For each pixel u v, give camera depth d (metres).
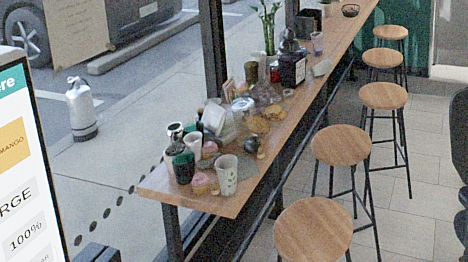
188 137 1.595
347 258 1.648
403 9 4.250
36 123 0.855
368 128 3.473
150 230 2.471
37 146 0.859
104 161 3.078
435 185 2.825
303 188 2.804
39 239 0.876
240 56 4.892
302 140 3.311
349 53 4.538
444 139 3.323
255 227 2.145
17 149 0.818
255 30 5.732
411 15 4.242
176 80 4.314
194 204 1.403
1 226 0.798
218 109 1.686
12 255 0.821
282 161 2.954
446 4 4.164
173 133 1.563
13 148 0.810
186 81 4.292
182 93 4.052
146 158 3.109
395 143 2.901
